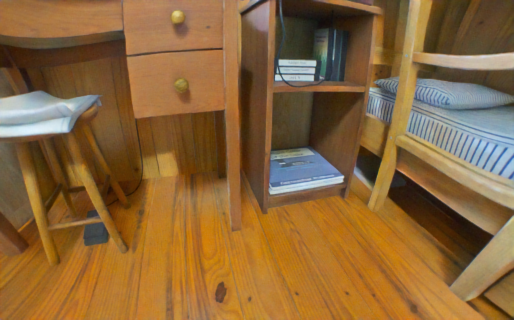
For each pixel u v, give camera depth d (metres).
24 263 0.564
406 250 0.654
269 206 0.879
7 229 0.559
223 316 0.491
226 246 0.717
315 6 0.626
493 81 0.947
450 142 0.577
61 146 0.871
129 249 0.664
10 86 0.708
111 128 0.912
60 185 0.657
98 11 0.399
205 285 0.572
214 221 0.812
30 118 0.374
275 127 1.113
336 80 0.797
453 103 0.644
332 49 0.740
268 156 0.743
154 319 0.464
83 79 0.788
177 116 0.974
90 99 0.595
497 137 0.468
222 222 0.808
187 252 0.676
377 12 0.600
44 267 0.555
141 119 0.935
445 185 0.565
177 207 0.876
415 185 1.008
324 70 0.776
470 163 0.510
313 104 1.102
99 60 0.778
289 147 1.183
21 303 0.471
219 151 1.011
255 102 0.784
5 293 0.494
